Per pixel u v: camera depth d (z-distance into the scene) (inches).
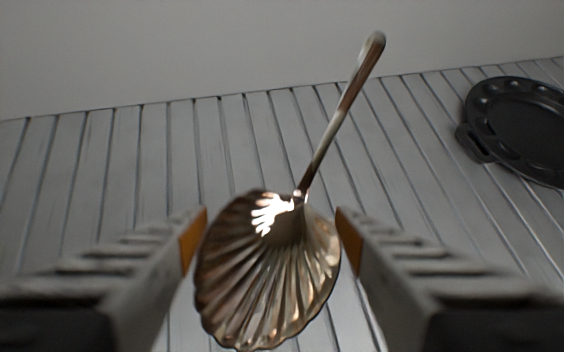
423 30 22.49
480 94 24.25
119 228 17.71
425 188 20.17
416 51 24.32
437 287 2.55
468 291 2.56
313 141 21.96
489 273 2.87
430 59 25.53
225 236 4.88
